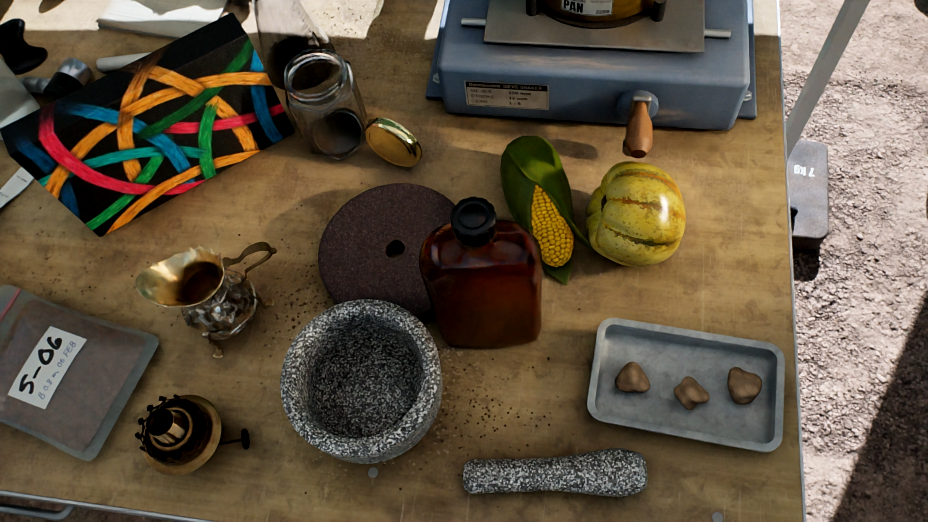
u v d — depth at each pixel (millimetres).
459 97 786
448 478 655
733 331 692
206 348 729
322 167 812
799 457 638
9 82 823
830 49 1213
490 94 774
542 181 711
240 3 912
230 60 711
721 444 630
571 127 807
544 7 751
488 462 634
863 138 1691
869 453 1392
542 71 736
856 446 1400
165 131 733
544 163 723
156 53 697
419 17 896
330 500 655
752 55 819
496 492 631
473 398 685
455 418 678
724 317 698
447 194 783
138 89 680
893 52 1788
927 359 1460
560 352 697
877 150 1674
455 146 809
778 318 693
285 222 785
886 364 1462
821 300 1531
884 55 1786
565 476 618
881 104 1727
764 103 800
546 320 712
